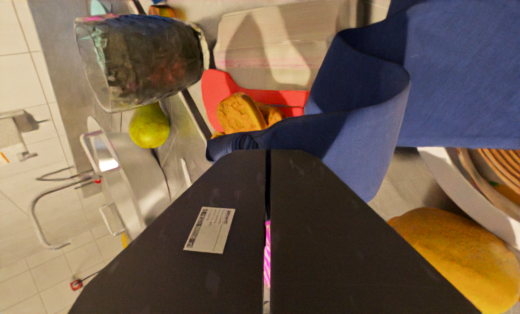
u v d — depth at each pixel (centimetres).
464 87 11.3
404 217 14.1
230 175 8.5
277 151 9.6
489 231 13.2
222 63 24.4
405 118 13.6
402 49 12.9
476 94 11.1
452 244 12.2
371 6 14.9
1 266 214.0
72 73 70.9
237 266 5.6
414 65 12.6
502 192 13.2
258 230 6.4
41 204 143.0
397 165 16.8
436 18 11.4
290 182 8.0
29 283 221.8
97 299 5.2
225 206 7.3
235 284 5.2
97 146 63.1
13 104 73.4
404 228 13.6
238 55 22.3
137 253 6.1
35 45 61.2
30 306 217.1
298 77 18.3
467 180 14.0
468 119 11.6
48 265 230.3
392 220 14.7
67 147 105.7
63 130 94.6
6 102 71.6
